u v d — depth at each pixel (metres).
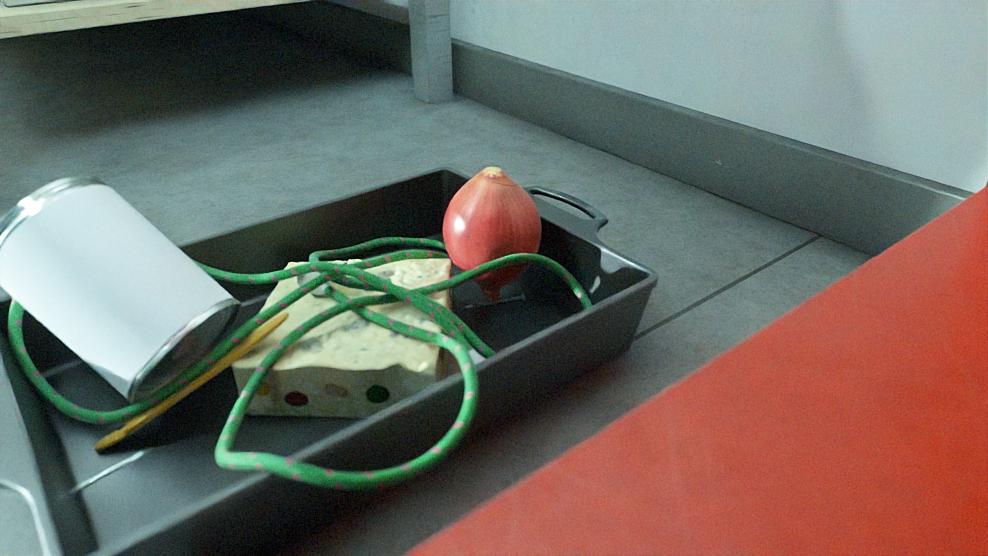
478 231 0.459
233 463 0.302
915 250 0.349
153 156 0.770
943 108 0.513
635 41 0.715
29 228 0.364
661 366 0.451
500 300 0.505
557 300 0.509
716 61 0.649
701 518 0.208
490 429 0.399
